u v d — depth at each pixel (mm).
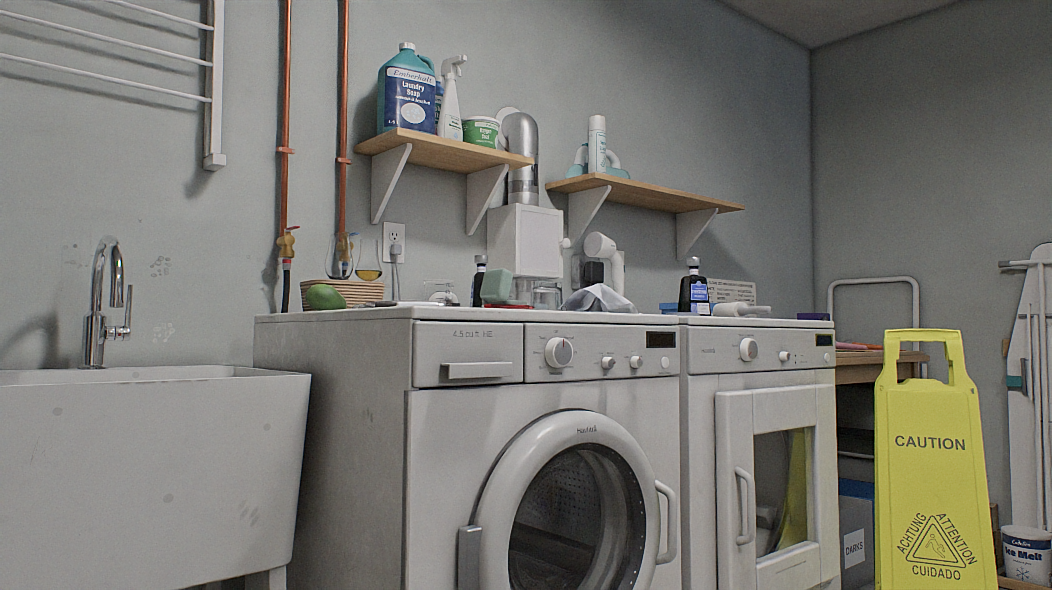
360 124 1979
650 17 2850
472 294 1956
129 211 1594
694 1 3053
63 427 1038
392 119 1857
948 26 3214
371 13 2018
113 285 1316
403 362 1125
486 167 2119
